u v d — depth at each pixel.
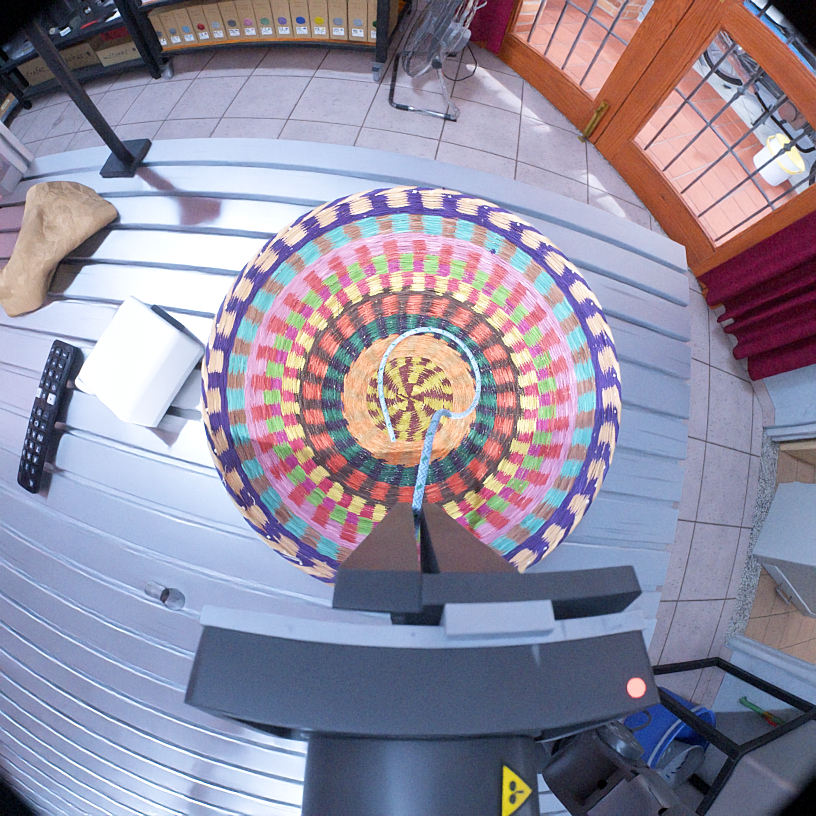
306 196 0.375
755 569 1.139
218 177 0.371
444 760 0.054
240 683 0.060
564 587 0.075
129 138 1.139
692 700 1.057
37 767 0.249
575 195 1.239
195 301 0.353
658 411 0.387
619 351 0.383
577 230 0.406
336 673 0.064
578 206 0.401
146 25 0.843
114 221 0.356
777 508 1.133
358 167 0.384
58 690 0.283
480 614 0.070
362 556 0.093
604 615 0.073
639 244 0.403
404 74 1.259
